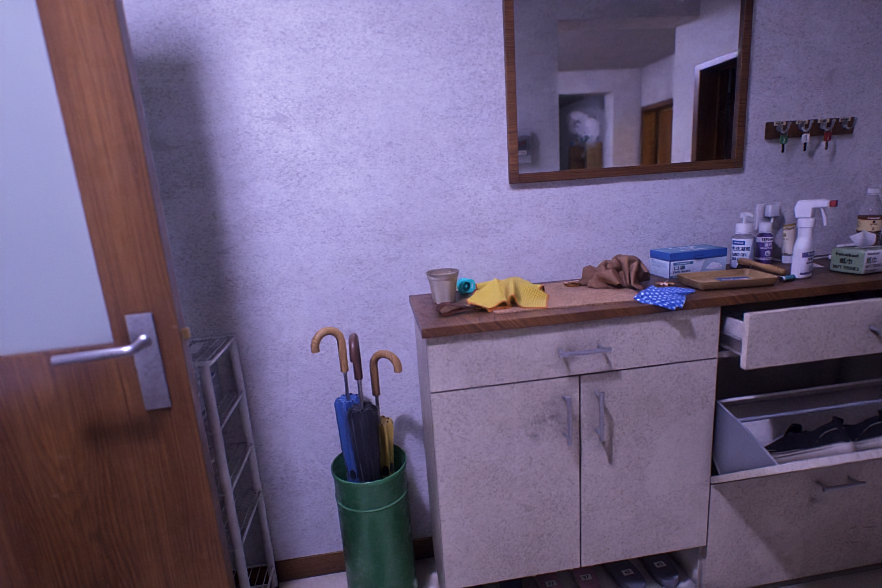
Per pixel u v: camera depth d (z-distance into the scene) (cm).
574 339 118.2
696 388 126.1
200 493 95.8
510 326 114.0
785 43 147.0
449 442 119.4
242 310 141.3
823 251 164.1
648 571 148.2
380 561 134.2
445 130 138.5
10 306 83.7
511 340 116.0
